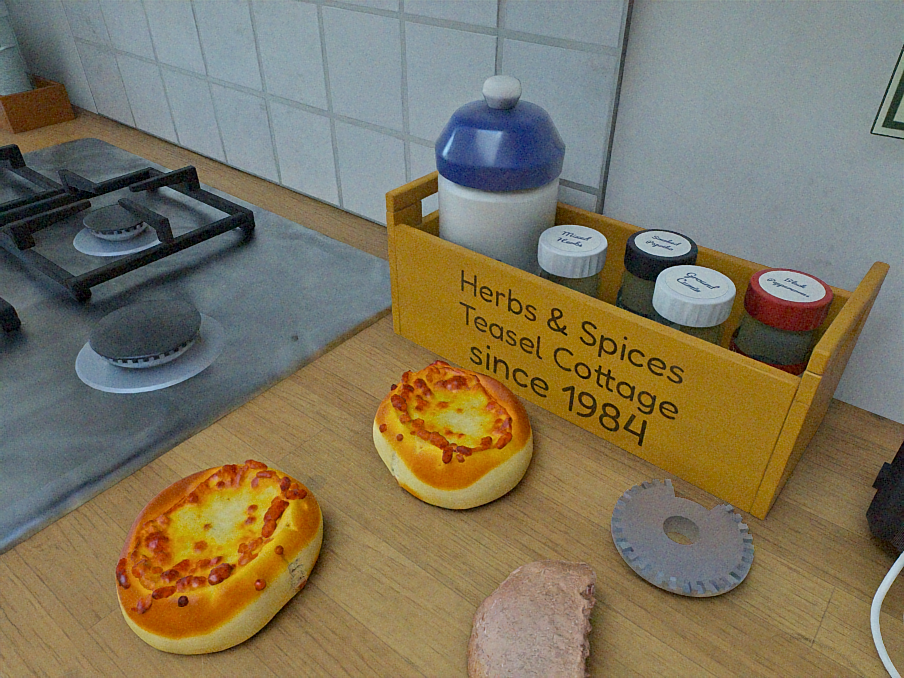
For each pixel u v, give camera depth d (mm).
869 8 363
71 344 511
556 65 481
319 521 355
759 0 393
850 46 376
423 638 326
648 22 436
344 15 585
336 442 433
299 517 340
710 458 387
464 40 520
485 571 356
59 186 699
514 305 432
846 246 423
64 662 318
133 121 907
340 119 650
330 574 354
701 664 316
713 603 342
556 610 296
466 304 461
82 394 464
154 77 823
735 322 451
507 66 507
